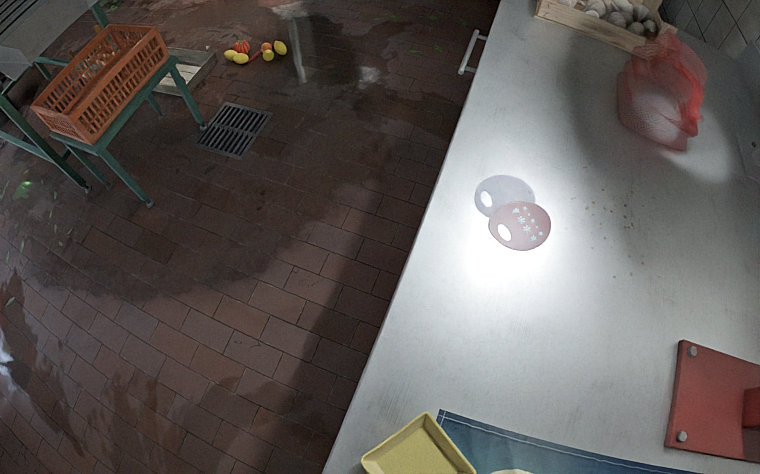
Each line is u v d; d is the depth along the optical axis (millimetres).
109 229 1414
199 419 1102
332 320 1265
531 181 500
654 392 371
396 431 364
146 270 1334
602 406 368
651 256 450
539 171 508
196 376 1166
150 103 1589
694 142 549
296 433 1097
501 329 412
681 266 443
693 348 374
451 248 456
